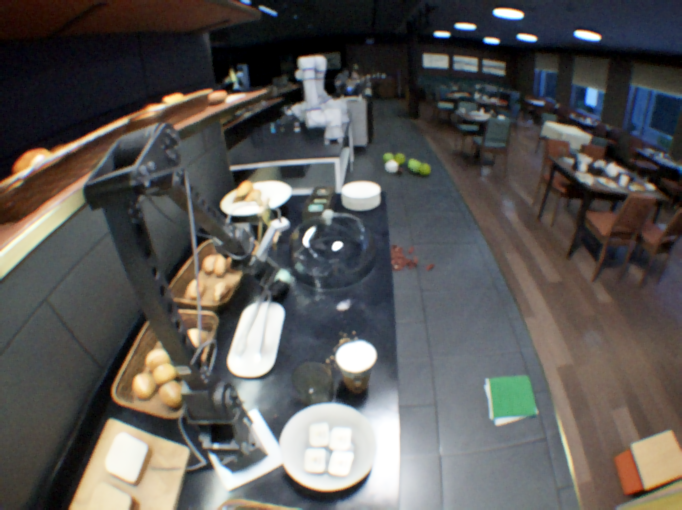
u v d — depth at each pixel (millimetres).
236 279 931
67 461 356
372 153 4786
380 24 7202
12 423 272
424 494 1018
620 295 1806
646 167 3472
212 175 1212
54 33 307
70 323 484
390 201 3306
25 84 300
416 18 5918
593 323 1648
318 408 512
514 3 3122
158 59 722
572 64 5992
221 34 4053
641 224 1619
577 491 820
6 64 246
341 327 759
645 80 3481
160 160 290
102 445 430
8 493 214
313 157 2576
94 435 459
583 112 6157
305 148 2801
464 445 1193
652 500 491
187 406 387
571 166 2204
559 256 2315
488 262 2333
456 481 1045
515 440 1151
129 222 258
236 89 9005
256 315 798
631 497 680
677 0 1107
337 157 2562
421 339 1781
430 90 9513
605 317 1665
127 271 282
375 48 10010
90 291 562
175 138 323
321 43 10009
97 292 587
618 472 801
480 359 1605
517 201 3219
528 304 1905
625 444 908
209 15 666
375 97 10870
